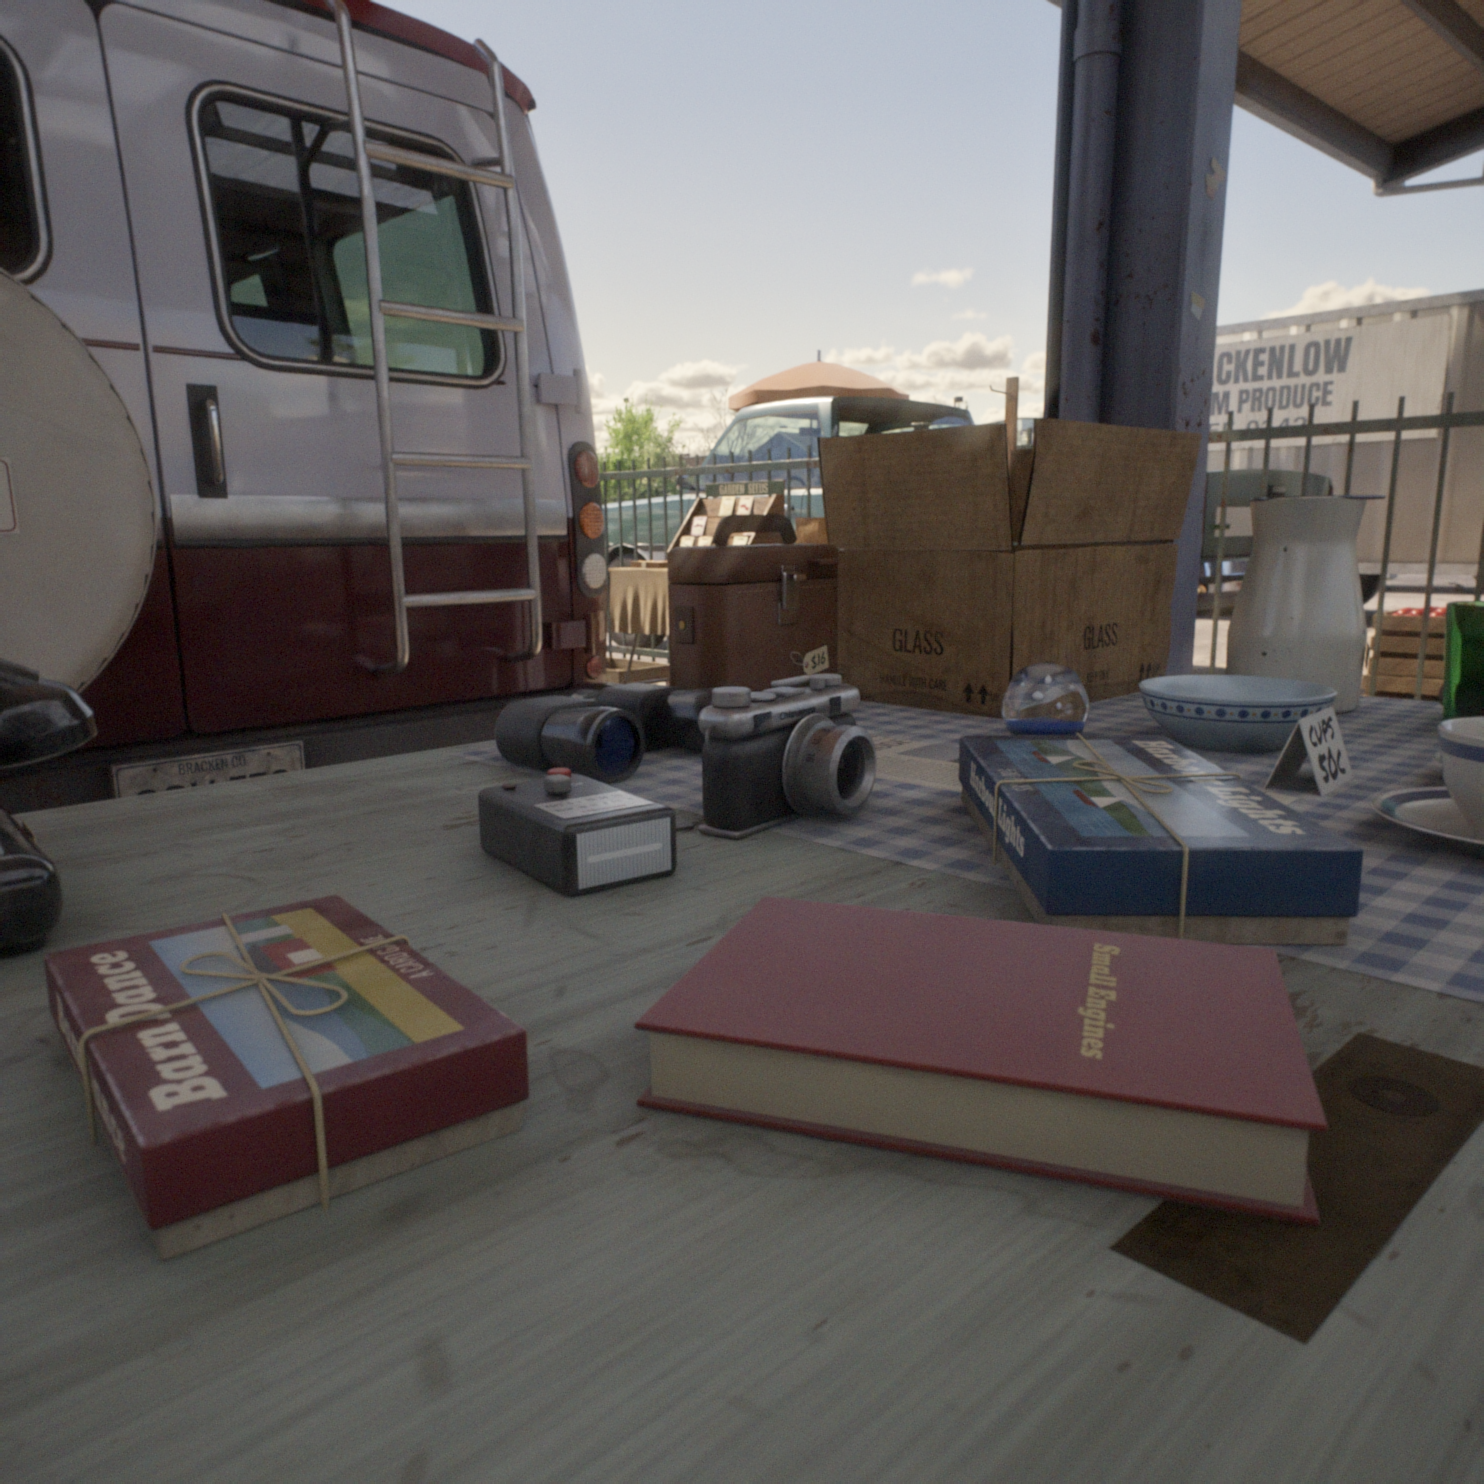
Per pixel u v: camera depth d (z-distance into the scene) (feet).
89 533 5.296
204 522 6.449
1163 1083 0.990
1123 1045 1.061
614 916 1.695
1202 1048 1.054
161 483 6.319
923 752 2.873
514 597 7.523
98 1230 0.954
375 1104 0.994
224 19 6.402
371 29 7.161
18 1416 0.758
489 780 2.618
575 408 8.061
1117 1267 0.889
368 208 6.556
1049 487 3.249
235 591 6.633
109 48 5.983
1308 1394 0.762
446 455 7.059
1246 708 2.705
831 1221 0.950
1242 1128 0.956
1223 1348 0.803
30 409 5.078
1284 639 3.326
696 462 18.425
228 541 6.548
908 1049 1.056
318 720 7.169
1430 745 2.895
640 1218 0.957
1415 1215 0.955
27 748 1.867
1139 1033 1.086
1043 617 3.378
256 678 6.781
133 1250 0.926
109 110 5.977
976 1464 0.707
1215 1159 0.968
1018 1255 0.904
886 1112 1.062
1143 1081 0.993
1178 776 1.921
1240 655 3.444
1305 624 3.302
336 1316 0.845
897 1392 0.764
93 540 5.311
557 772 2.045
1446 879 1.827
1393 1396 0.761
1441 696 3.274
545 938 1.607
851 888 1.812
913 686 3.571
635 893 1.800
